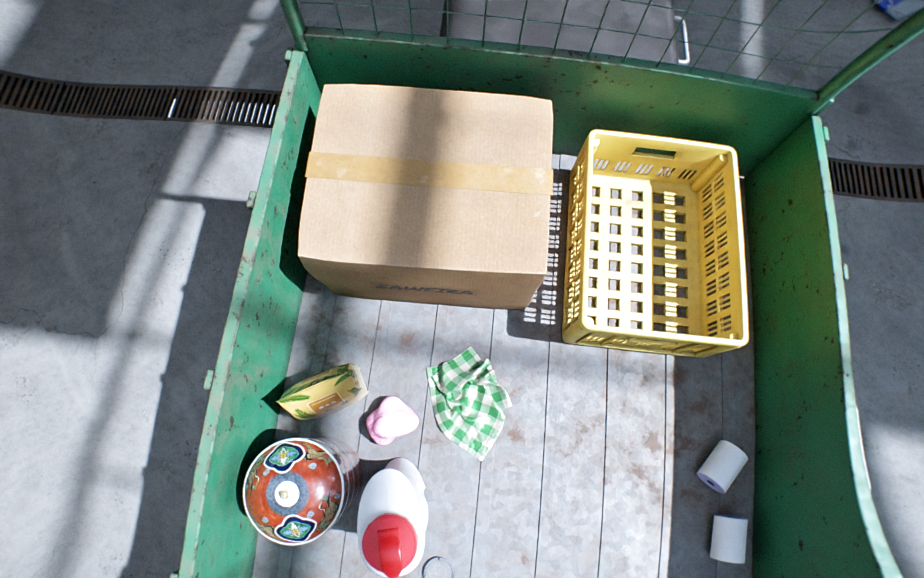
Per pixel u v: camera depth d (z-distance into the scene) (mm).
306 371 1010
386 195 835
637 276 1059
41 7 1956
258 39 1912
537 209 831
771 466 903
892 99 1873
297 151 931
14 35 1914
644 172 1091
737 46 1935
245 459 838
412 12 1951
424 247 810
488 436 974
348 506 835
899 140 1822
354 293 1016
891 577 673
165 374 1555
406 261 803
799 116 898
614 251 1084
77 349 1572
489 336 1033
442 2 1966
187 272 1648
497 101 887
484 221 824
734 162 960
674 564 913
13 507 1440
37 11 1950
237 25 1934
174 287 1634
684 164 1041
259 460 769
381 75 951
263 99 1908
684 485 955
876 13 1984
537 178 845
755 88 849
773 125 940
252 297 802
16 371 1549
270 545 919
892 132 1832
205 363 1567
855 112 1858
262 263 827
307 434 974
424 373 1011
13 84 1858
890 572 674
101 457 1479
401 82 965
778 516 855
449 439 976
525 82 925
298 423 982
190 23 1941
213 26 1934
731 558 856
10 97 1849
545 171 849
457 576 909
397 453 968
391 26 1931
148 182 1739
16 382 1539
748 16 1984
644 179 1119
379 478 766
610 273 1061
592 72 878
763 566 876
